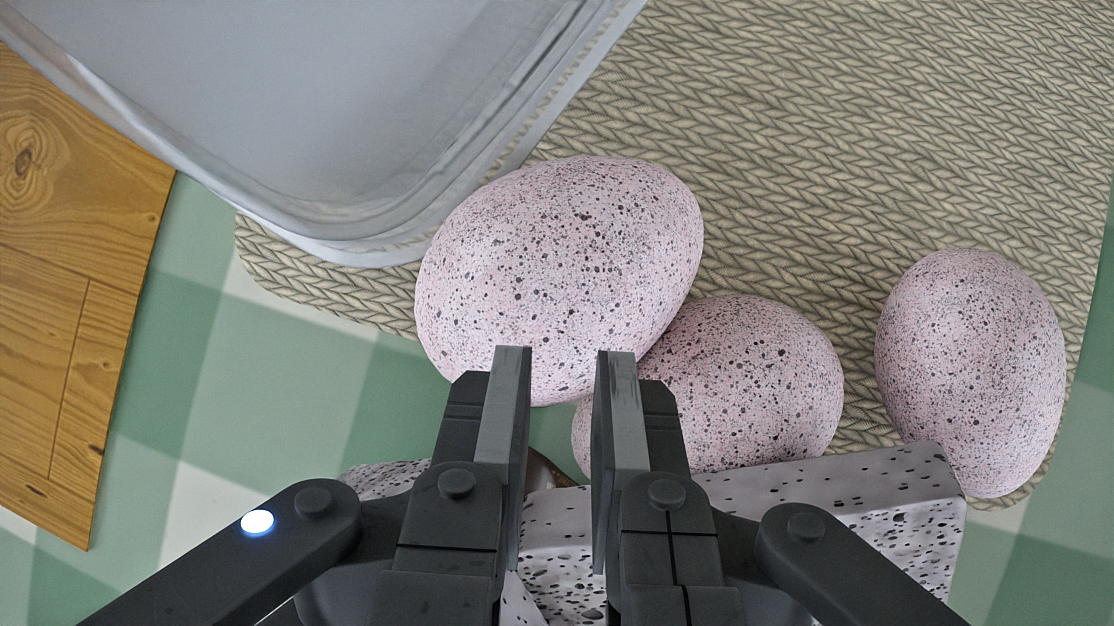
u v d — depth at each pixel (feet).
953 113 0.765
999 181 0.762
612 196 0.546
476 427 0.388
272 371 0.796
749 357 0.586
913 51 0.767
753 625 0.308
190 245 0.801
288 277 0.787
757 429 0.578
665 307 0.571
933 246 0.764
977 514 0.769
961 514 0.505
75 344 0.798
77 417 0.797
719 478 0.576
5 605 0.807
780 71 0.772
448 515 0.304
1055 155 0.760
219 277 0.799
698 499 0.320
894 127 0.767
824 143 0.769
